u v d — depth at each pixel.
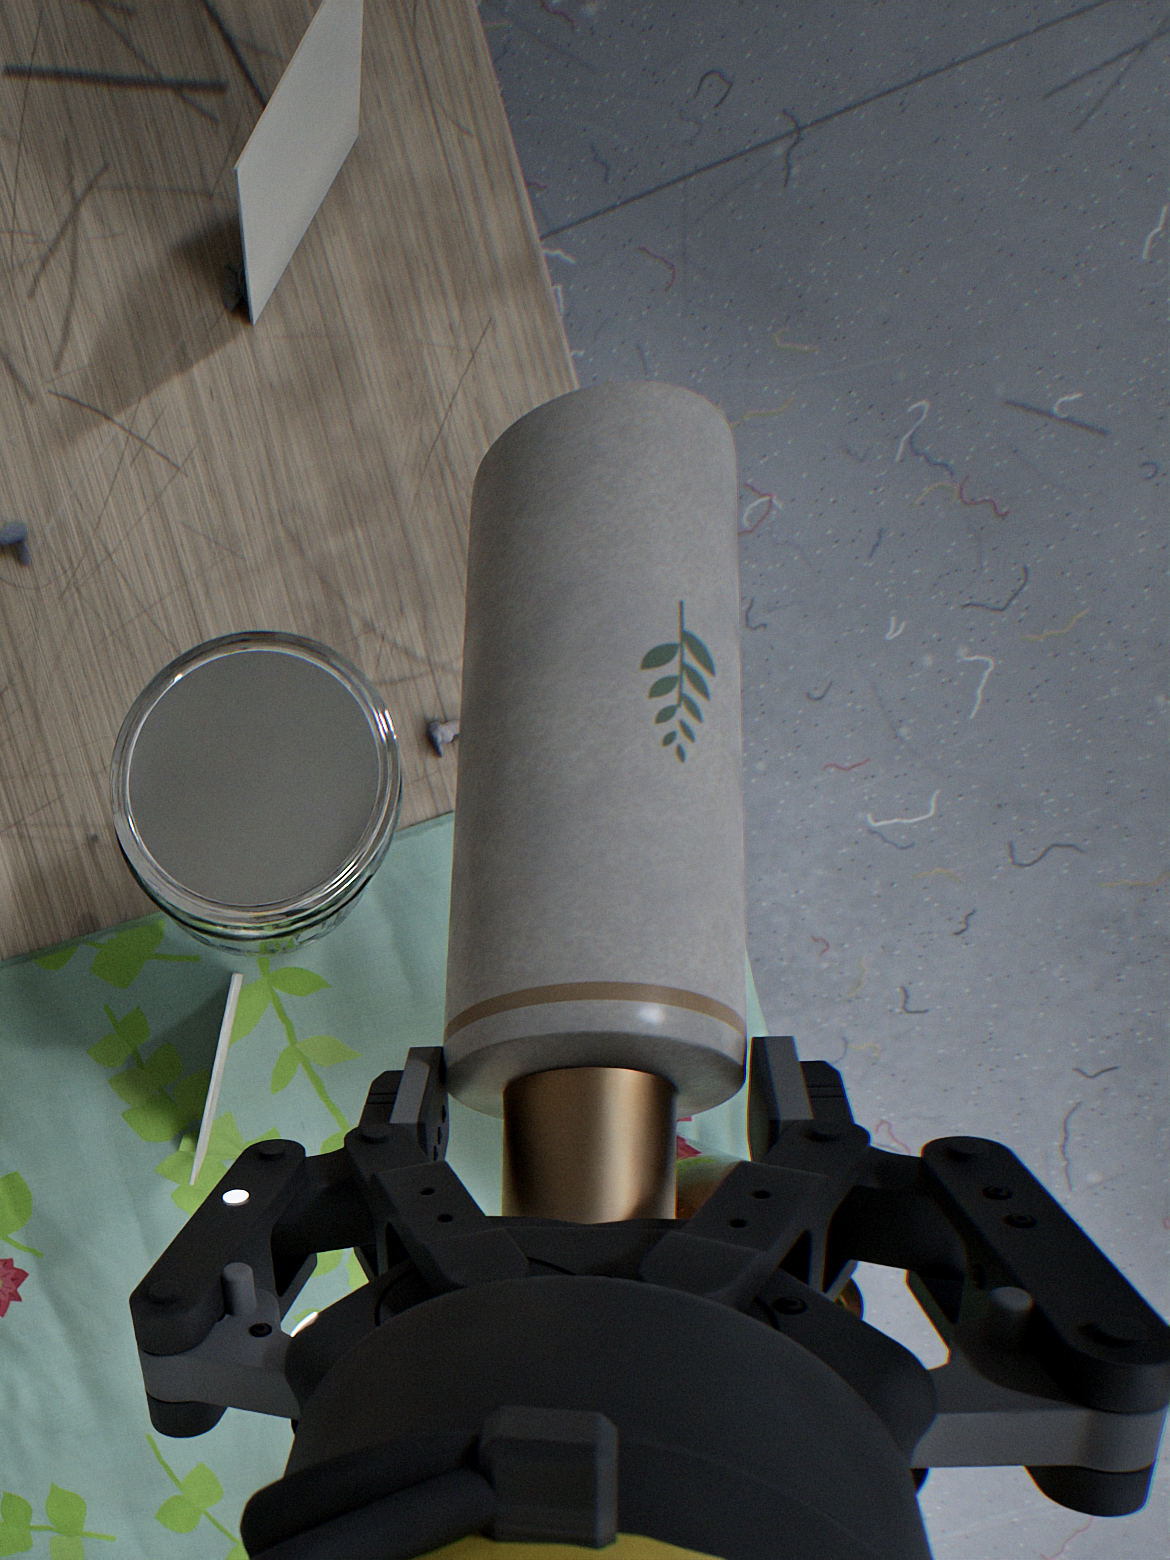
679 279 1.267
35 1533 0.633
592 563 0.278
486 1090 0.282
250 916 0.420
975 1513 1.359
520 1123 0.268
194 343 0.555
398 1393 0.160
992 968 1.293
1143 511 1.223
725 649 0.277
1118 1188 1.297
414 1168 0.233
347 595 0.556
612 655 0.271
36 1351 0.622
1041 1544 1.351
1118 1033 1.280
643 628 0.272
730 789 0.270
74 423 0.567
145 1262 0.607
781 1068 0.250
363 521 0.552
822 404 1.258
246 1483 0.611
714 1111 0.554
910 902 1.299
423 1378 0.159
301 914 0.418
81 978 0.596
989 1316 0.186
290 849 0.415
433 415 0.542
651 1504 0.132
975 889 1.287
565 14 1.256
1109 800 1.257
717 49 1.237
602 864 0.259
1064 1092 1.295
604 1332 0.155
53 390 0.567
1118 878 1.264
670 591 0.274
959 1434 0.180
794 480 1.271
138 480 0.566
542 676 0.277
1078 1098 1.294
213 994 0.586
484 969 0.269
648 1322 0.156
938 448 1.246
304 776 0.412
